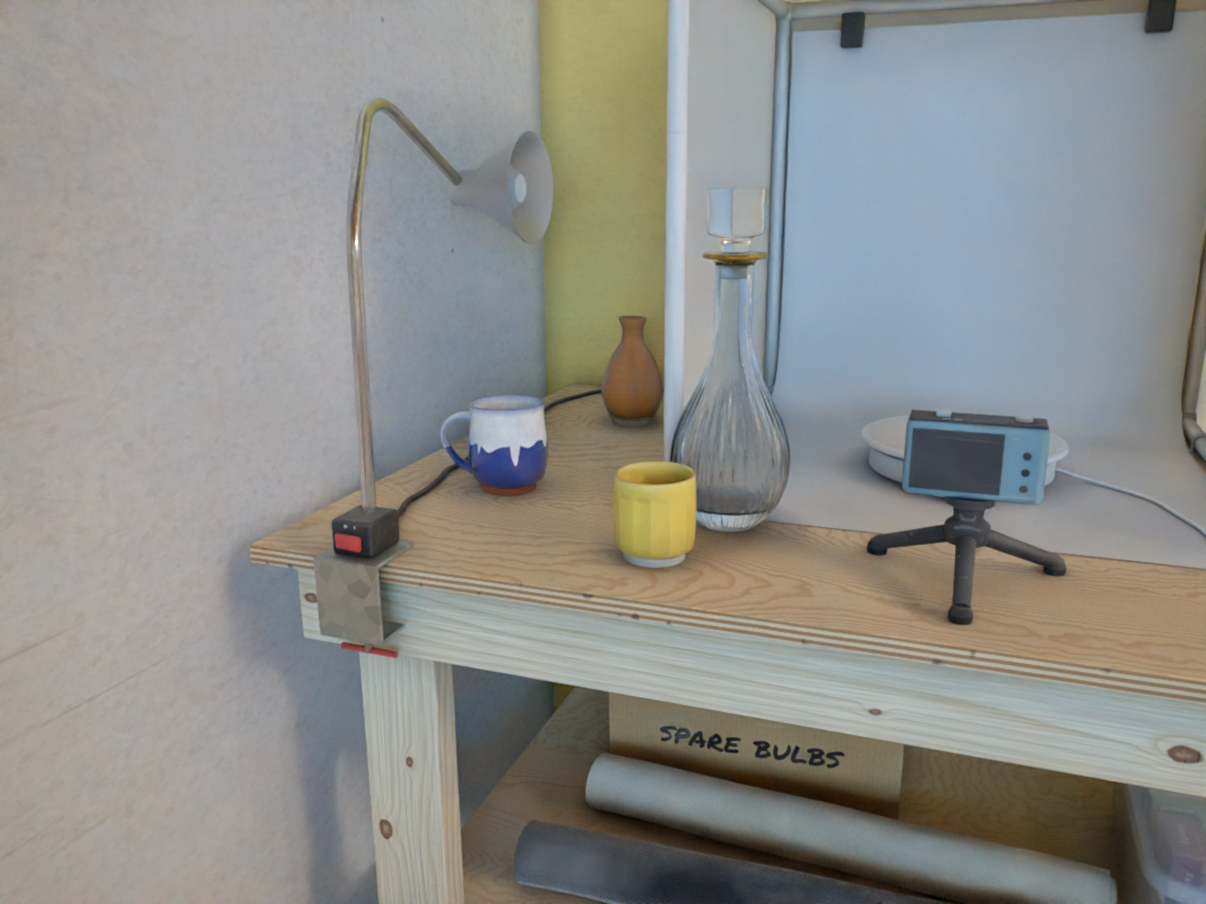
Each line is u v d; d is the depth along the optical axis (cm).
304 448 110.9
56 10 76.9
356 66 113.8
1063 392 137.7
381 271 122.2
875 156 140.7
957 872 113.2
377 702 104.1
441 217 134.8
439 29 130.1
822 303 148.4
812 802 123.2
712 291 119.5
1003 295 139.5
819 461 122.5
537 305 167.2
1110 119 129.7
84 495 83.3
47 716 81.7
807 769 132.9
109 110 82.4
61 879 84.5
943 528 86.2
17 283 75.8
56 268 78.9
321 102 108.4
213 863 102.5
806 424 141.1
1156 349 134.5
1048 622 78.0
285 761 112.5
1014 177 135.3
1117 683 70.8
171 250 90.0
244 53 96.6
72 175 79.5
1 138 73.5
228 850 104.6
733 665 84.4
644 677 87.7
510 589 86.7
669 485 86.7
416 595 94.1
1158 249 131.5
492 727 164.7
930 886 114.5
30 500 78.5
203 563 97.4
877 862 116.5
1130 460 122.2
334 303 113.8
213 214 94.6
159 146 87.7
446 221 136.1
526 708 177.8
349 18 111.8
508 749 171.8
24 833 80.6
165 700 94.1
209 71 92.5
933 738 79.8
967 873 112.8
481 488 112.9
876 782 130.4
